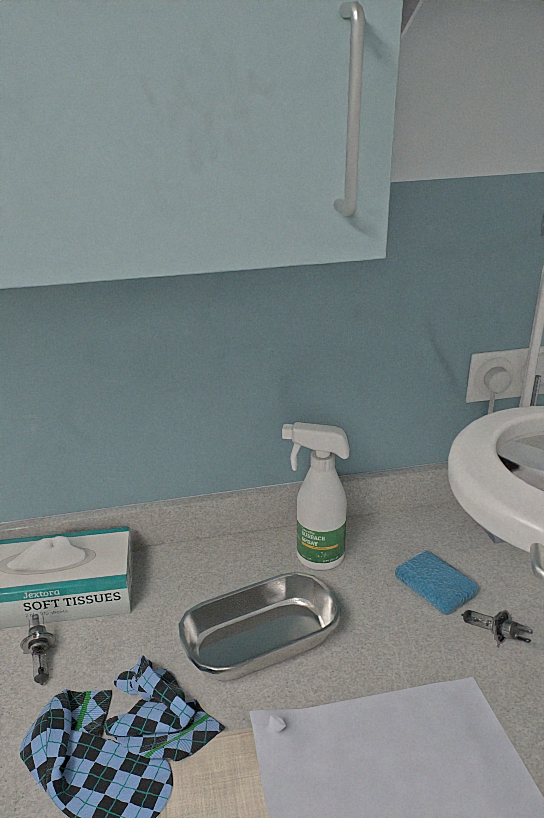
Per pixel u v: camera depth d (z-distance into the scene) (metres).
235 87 0.531
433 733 0.789
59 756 0.755
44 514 1.041
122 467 1.032
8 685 0.863
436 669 0.872
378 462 1.127
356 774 0.748
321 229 0.596
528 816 0.710
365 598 0.980
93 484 1.035
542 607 0.961
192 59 0.517
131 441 1.015
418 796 0.727
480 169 0.937
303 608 0.962
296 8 0.516
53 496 1.030
